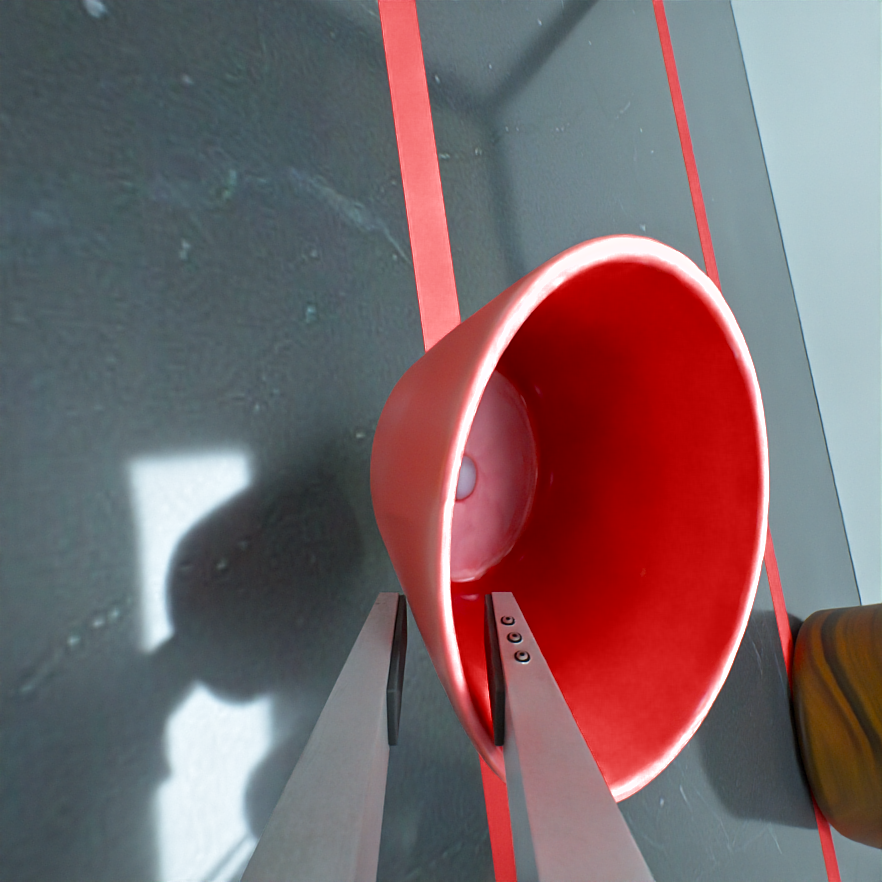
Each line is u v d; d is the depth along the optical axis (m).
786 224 0.819
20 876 0.159
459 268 0.332
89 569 0.183
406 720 0.253
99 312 0.199
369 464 0.264
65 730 0.172
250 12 0.265
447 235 0.330
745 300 0.666
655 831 0.362
